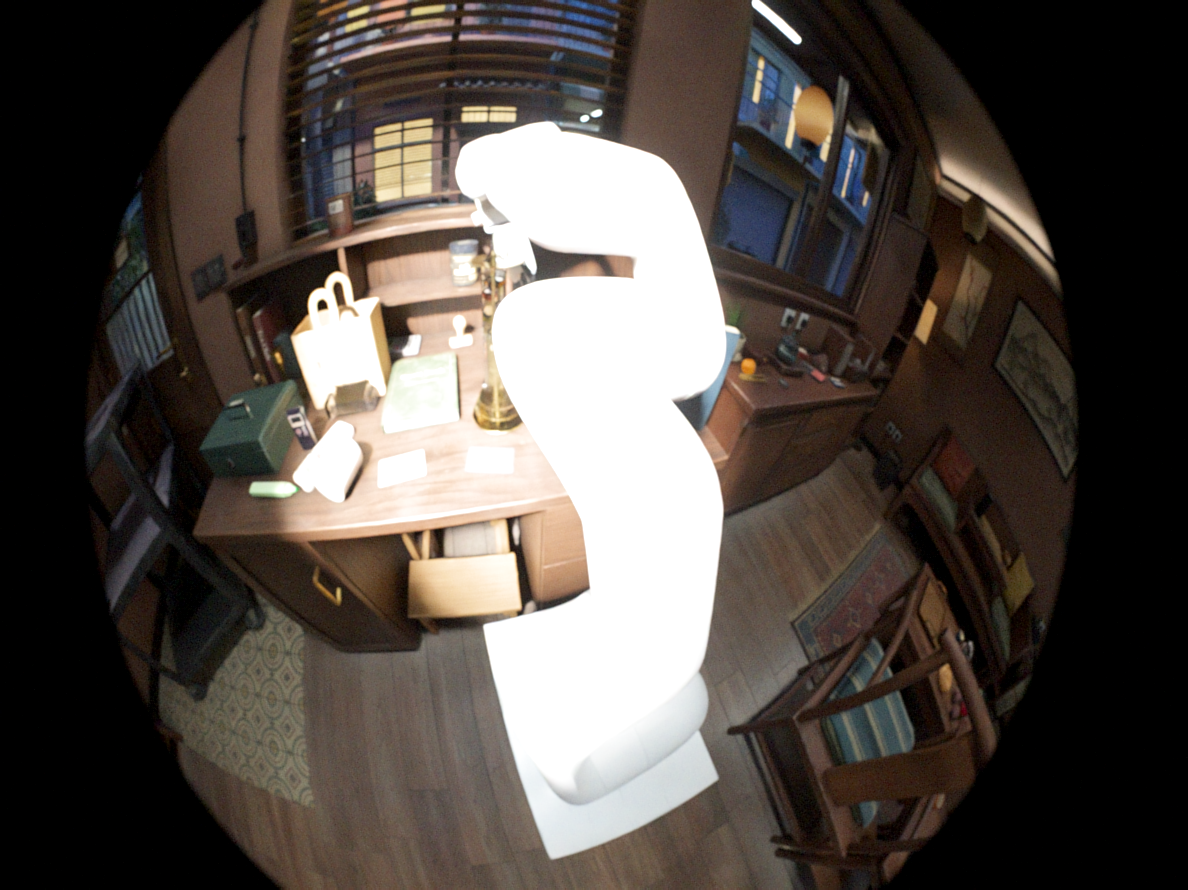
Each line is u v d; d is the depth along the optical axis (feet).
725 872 1.172
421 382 2.027
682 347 0.601
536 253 2.544
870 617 3.497
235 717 1.099
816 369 3.889
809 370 3.882
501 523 2.859
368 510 1.360
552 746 0.401
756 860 1.187
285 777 1.039
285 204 1.379
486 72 1.441
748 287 3.527
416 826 1.422
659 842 1.638
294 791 0.979
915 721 1.709
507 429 1.899
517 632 0.558
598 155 0.511
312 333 1.464
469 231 2.216
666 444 0.412
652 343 0.560
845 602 3.778
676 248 0.666
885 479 5.991
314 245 1.462
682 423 0.433
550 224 0.574
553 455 0.474
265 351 1.627
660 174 0.587
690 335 0.608
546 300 0.453
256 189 1.046
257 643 2.034
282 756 1.220
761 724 2.100
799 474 4.929
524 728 0.423
